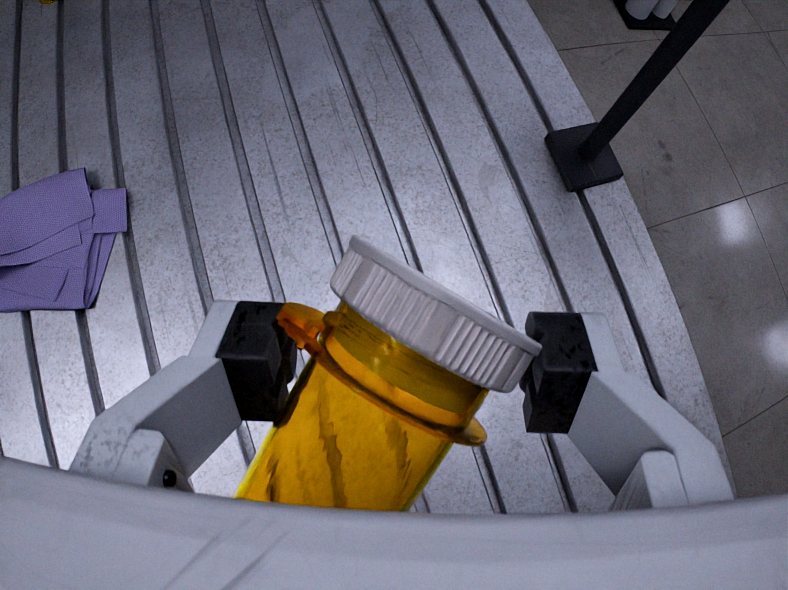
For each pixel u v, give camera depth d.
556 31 1.475
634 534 0.052
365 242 0.081
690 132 1.423
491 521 0.056
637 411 0.076
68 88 0.464
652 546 0.051
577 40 1.473
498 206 0.459
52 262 0.408
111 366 0.403
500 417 0.415
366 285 0.078
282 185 0.450
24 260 0.400
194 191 0.444
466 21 0.509
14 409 0.387
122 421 0.074
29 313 0.419
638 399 0.078
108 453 0.069
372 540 0.054
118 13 0.490
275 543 0.053
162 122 0.459
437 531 0.055
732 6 1.609
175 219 0.437
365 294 0.078
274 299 0.433
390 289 0.076
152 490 0.059
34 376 0.400
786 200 1.400
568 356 0.087
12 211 0.402
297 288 0.429
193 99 0.467
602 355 0.086
